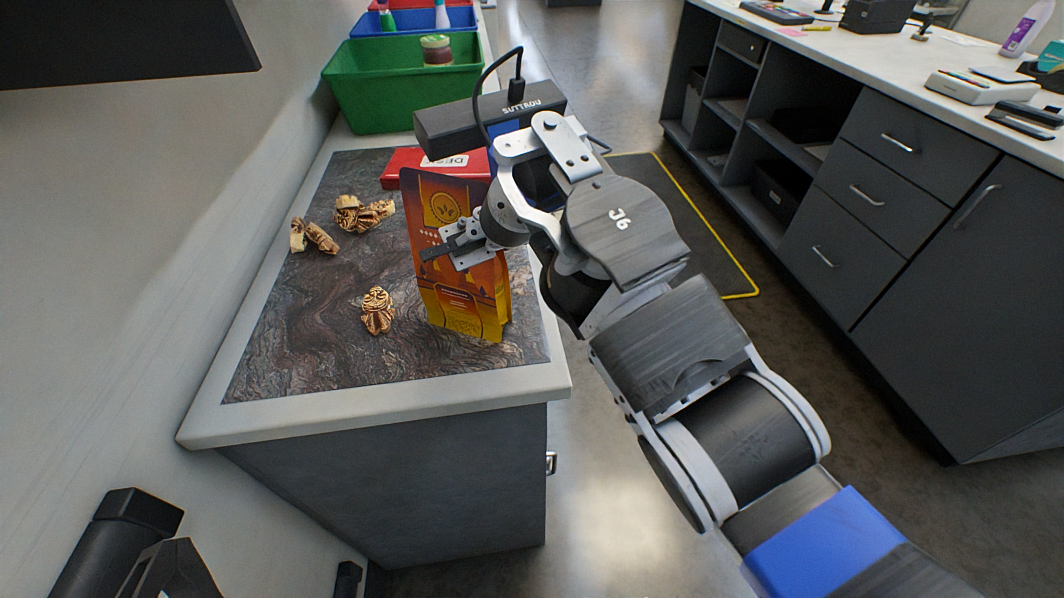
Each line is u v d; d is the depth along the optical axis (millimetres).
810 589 170
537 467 756
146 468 451
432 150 298
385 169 940
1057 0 3085
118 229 451
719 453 200
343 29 1354
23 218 358
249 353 570
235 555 573
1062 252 933
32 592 333
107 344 423
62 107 403
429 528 929
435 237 481
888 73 1332
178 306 524
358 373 543
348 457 620
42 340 363
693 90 2676
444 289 533
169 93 549
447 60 1143
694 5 2498
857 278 1486
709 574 1129
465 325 585
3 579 315
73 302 393
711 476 198
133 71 316
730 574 1127
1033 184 970
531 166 261
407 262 702
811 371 1587
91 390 401
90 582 357
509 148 250
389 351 567
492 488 801
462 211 445
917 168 1233
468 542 1060
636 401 213
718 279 1951
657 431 221
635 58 4493
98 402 406
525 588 1116
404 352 566
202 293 569
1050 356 975
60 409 371
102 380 413
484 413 582
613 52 4673
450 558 1155
